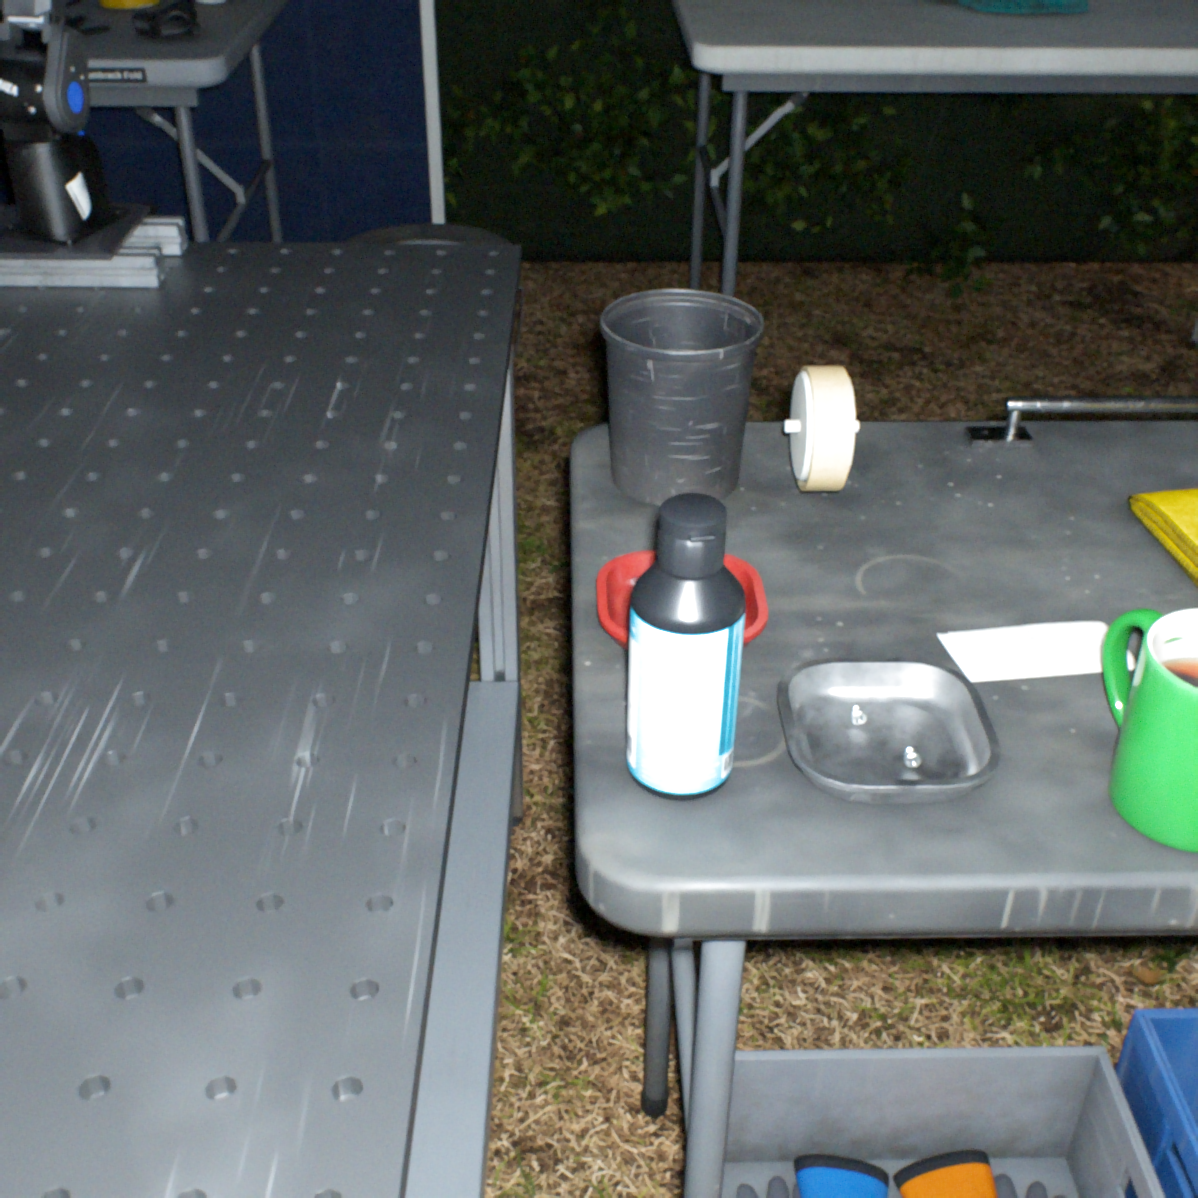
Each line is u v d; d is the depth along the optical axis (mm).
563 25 3091
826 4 2432
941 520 959
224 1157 548
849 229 3361
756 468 1019
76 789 726
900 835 699
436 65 2819
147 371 1154
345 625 852
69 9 2334
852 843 694
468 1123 1150
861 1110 1323
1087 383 2910
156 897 666
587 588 884
